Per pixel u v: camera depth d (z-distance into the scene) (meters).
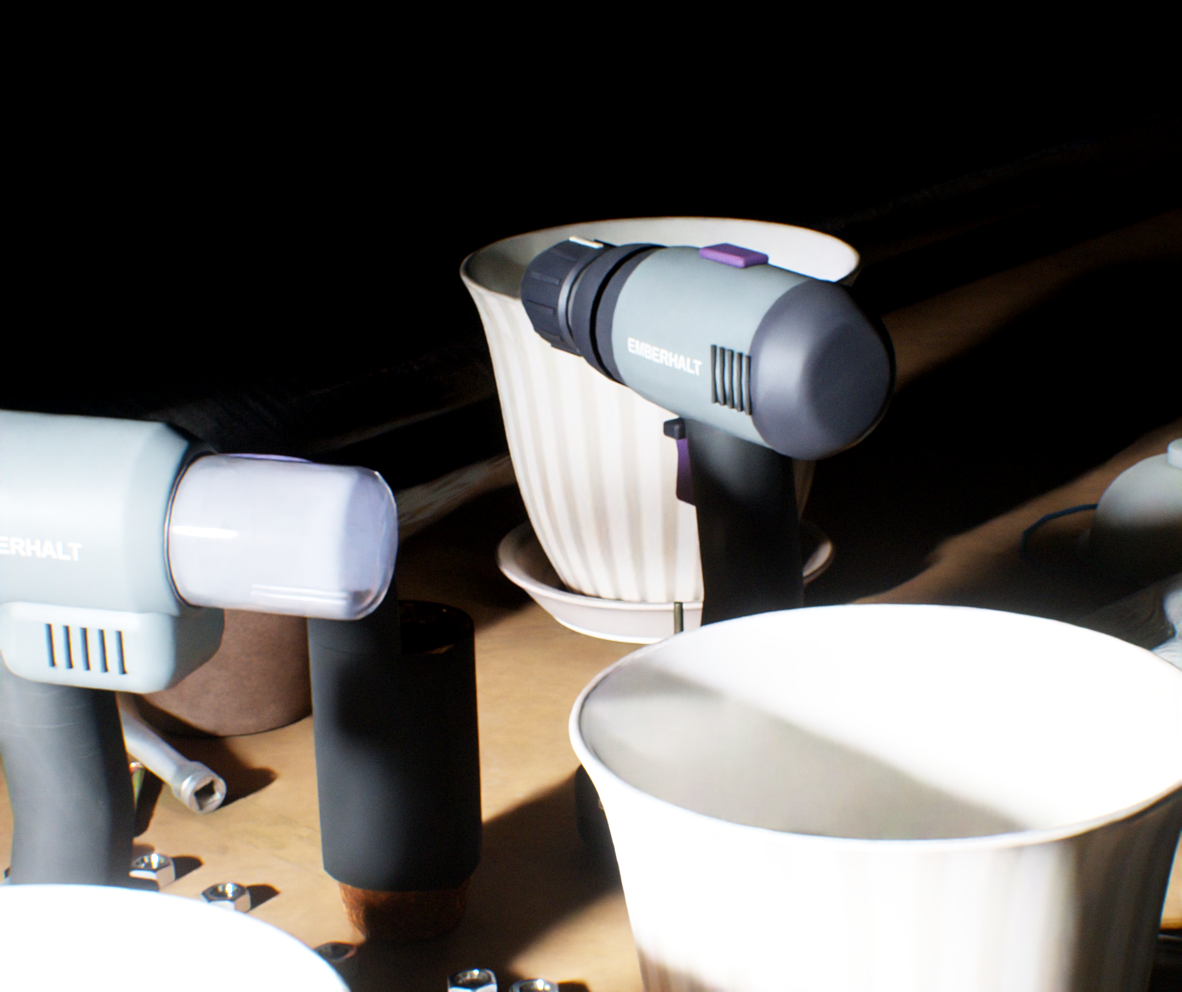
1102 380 1.901
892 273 2.173
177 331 1.553
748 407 1.116
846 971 0.857
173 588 0.941
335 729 1.152
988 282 2.142
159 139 7.478
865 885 0.840
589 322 1.213
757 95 6.155
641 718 0.961
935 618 1.002
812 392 1.106
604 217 1.785
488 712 1.406
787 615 1.002
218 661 1.364
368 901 1.174
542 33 6.741
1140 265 2.177
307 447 1.596
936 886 0.839
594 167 5.942
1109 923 0.872
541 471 1.465
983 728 0.996
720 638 0.991
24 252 6.374
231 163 7.184
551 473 1.459
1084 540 1.610
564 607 1.476
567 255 1.225
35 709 0.974
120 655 0.950
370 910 1.176
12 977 0.820
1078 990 0.875
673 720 0.974
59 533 0.940
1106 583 1.547
